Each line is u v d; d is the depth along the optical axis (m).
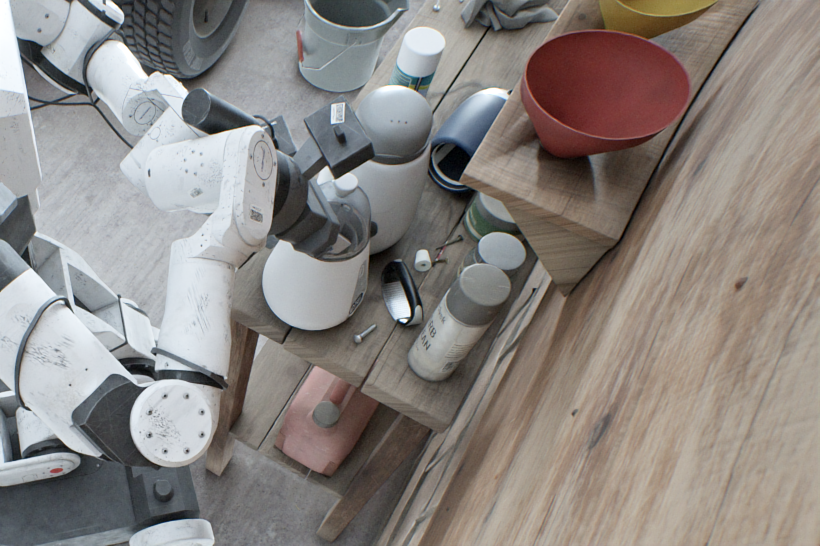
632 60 0.745
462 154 1.174
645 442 0.391
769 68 0.628
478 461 0.797
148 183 0.716
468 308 0.862
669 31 0.840
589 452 0.467
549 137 0.721
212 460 1.783
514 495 0.582
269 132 0.937
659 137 0.776
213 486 1.842
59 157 2.330
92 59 0.976
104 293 1.238
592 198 0.745
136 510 1.632
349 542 1.772
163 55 2.201
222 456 1.720
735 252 0.429
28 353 0.607
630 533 0.348
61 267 1.130
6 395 1.594
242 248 0.666
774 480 0.270
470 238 1.129
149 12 2.093
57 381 0.613
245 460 1.870
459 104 1.250
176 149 0.697
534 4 1.333
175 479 1.630
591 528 0.396
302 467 1.542
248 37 2.544
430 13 1.350
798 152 0.449
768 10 0.787
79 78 1.019
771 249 0.390
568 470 0.488
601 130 0.766
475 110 1.090
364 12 2.387
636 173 0.757
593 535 0.388
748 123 0.572
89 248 2.174
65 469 1.580
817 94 0.493
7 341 0.605
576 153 0.732
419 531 1.264
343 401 1.396
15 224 0.830
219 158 0.659
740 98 0.640
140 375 1.279
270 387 1.626
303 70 2.429
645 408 0.417
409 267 1.109
